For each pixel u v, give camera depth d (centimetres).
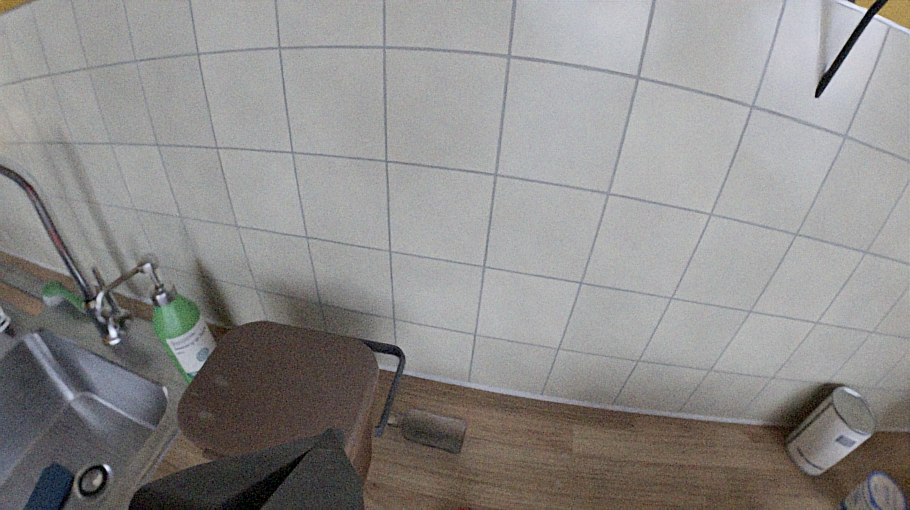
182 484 6.5
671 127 27.2
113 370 48.3
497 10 25.0
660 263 34.5
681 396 45.0
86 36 30.5
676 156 28.4
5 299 53.6
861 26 16.9
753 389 42.0
